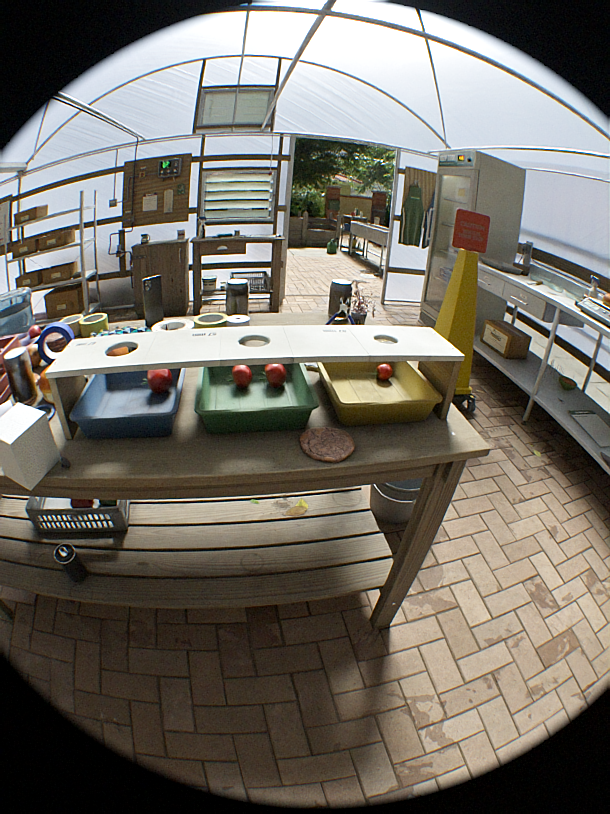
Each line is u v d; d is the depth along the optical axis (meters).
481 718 0.753
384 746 0.706
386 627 1.124
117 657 0.867
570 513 1.593
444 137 3.198
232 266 3.837
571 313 1.764
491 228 2.786
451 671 0.943
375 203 9.931
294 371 0.839
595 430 1.860
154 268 3.288
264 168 3.355
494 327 2.775
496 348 2.783
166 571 0.995
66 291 3.071
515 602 1.172
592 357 2.211
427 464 0.667
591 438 1.794
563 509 1.624
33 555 0.896
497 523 1.562
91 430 0.596
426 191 3.754
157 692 0.795
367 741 0.726
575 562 1.308
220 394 0.785
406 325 3.854
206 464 0.596
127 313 3.733
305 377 0.751
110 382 0.777
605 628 0.949
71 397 0.607
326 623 1.131
